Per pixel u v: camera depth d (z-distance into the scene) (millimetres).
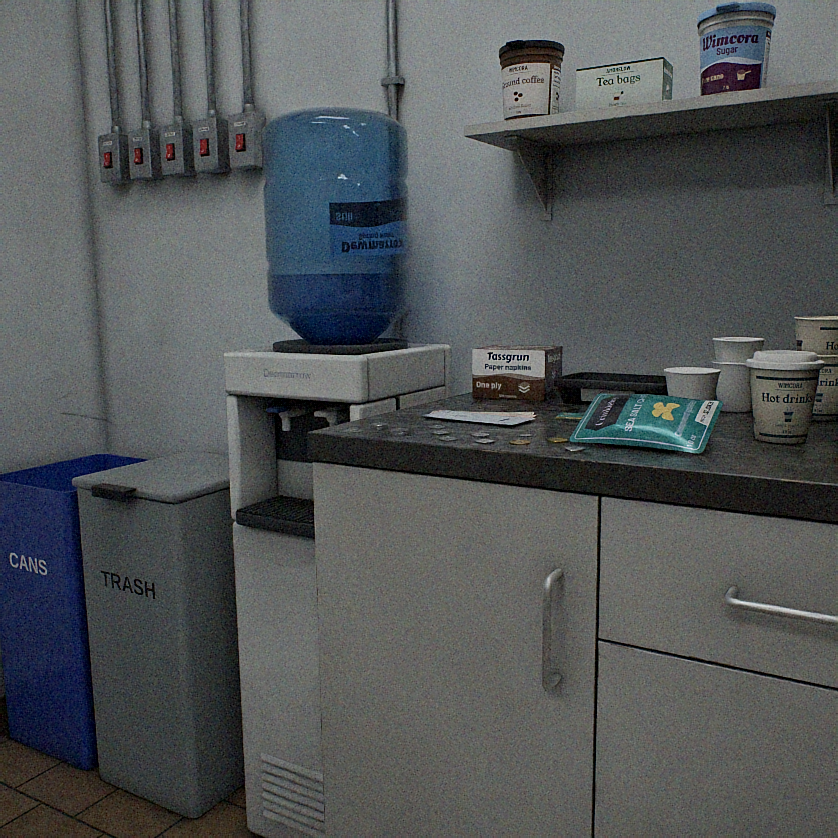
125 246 2151
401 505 1065
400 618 1091
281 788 1602
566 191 1530
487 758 1051
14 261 2026
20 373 2059
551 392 1432
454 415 1234
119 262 2171
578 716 977
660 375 1397
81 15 2117
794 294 1358
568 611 965
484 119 1594
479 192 1620
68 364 2174
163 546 1659
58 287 2134
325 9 1742
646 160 1449
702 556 876
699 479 864
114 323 2213
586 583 948
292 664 1542
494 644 1023
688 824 925
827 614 788
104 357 2253
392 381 1460
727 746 891
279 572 1527
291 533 1473
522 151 1441
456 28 1597
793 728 853
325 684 1175
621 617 932
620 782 961
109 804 1792
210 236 1995
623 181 1475
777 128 1337
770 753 868
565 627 970
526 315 1605
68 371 2176
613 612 936
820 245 1329
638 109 1251
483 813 1066
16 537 1923
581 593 953
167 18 1970
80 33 2128
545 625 937
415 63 1652
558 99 1420
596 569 940
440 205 1667
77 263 2177
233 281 1977
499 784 1047
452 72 1614
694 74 1390
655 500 905
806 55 1302
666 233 1449
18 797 1821
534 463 958
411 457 1044
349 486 1104
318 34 1760
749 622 861
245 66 1840
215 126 1881
